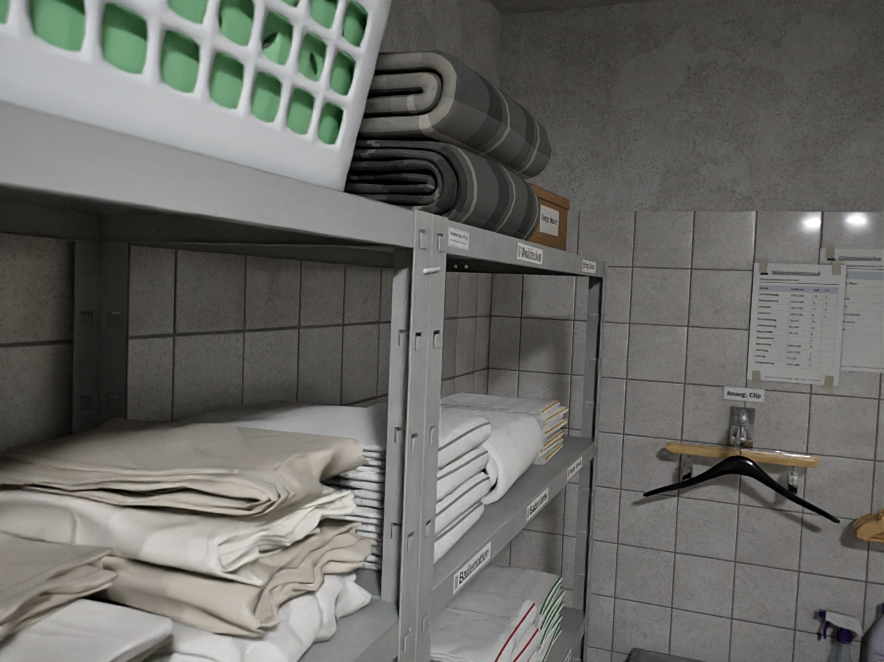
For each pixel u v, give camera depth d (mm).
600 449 2150
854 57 1899
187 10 458
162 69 449
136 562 596
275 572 601
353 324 1472
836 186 1923
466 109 866
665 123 2064
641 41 2078
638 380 2107
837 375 1925
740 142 1999
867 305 1900
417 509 732
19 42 354
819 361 1939
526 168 1134
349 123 628
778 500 1990
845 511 1935
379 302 1567
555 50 2162
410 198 870
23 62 358
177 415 1025
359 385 1506
